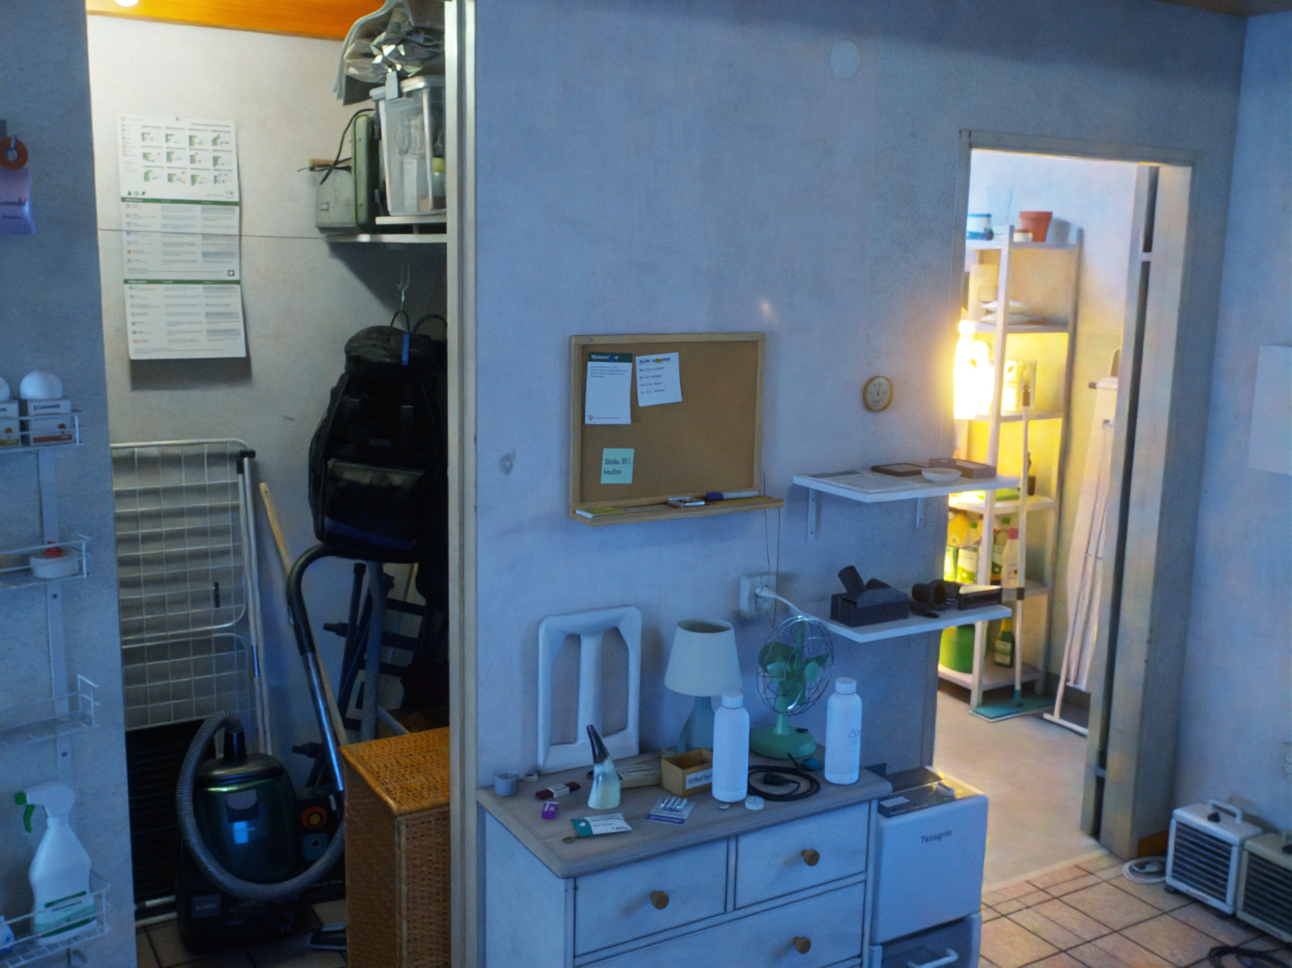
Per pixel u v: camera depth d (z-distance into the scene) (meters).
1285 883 3.400
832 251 2.884
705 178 2.682
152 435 3.410
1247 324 3.547
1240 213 3.542
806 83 2.775
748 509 2.748
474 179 2.421
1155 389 3.610
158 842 3.443
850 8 2.803
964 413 5.011
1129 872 3.744
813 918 2.668
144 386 3.380
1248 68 3.491
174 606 3.512
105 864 2.187
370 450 3.273
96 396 2.067
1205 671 3.740
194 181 3.348
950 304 3.091
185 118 3.323
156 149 3.294
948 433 3.156
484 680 2.604
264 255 3.485
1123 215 4.778
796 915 2.642
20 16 1.908
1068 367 5.028
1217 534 3.674
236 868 3.142
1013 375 5.070
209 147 3.360
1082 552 4.862
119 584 3.428
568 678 2.707
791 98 2.761
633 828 2.448
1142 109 3.329
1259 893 3.426
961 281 3.097
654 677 2.821
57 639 2.072
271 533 3.617
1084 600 4.814
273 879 3.194
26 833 2.082
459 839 2.700
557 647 2.654
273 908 3.219
